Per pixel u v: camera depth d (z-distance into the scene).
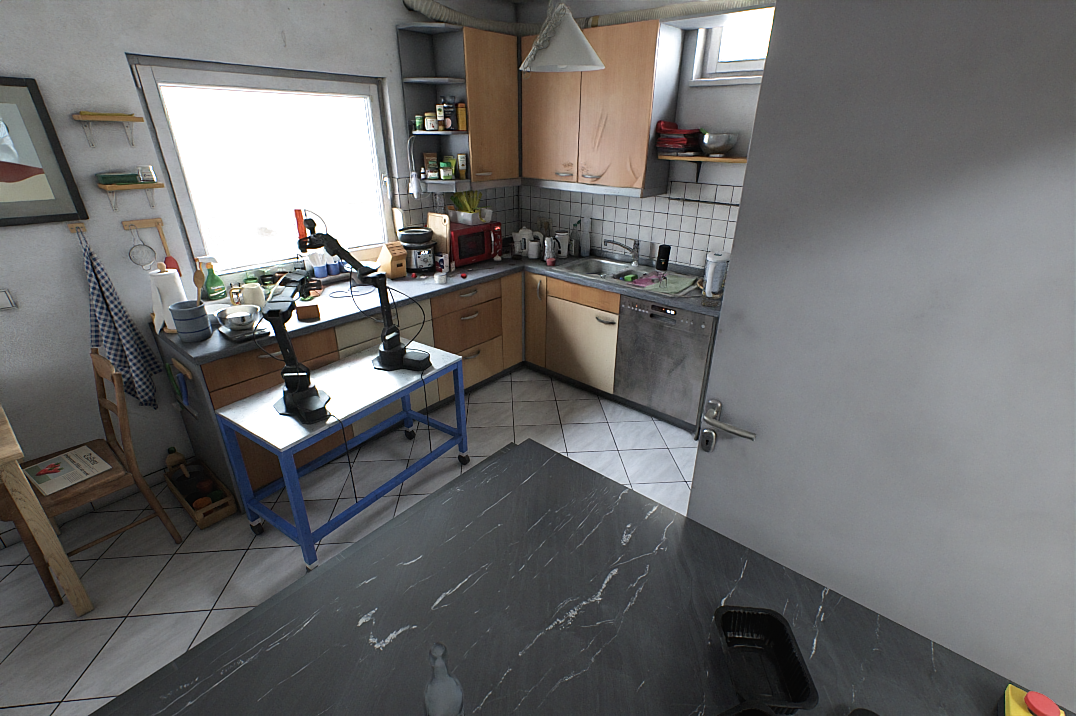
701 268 3.297
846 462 1.143
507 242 4.139
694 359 2.897
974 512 1.015
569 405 3.440
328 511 2.485
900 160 0.913
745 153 2.911
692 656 0.990
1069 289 0.829
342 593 1.113
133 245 2.282
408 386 2.291
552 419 3.274
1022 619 1.023
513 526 1.299
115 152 2.183
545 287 3.474
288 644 1.006
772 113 1.019
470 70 3.054
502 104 3.317
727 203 3.060
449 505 1.368
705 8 2.706
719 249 3.179
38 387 2.208
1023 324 0.878
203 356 2.115
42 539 1.805
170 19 2.203
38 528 1.787
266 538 2.324
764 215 1.088
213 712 0.894
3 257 2.024
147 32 2.159
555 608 1.082
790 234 1.067
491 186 3.447
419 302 2.923
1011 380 0.912
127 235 2.288
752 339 1.192
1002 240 0.861
